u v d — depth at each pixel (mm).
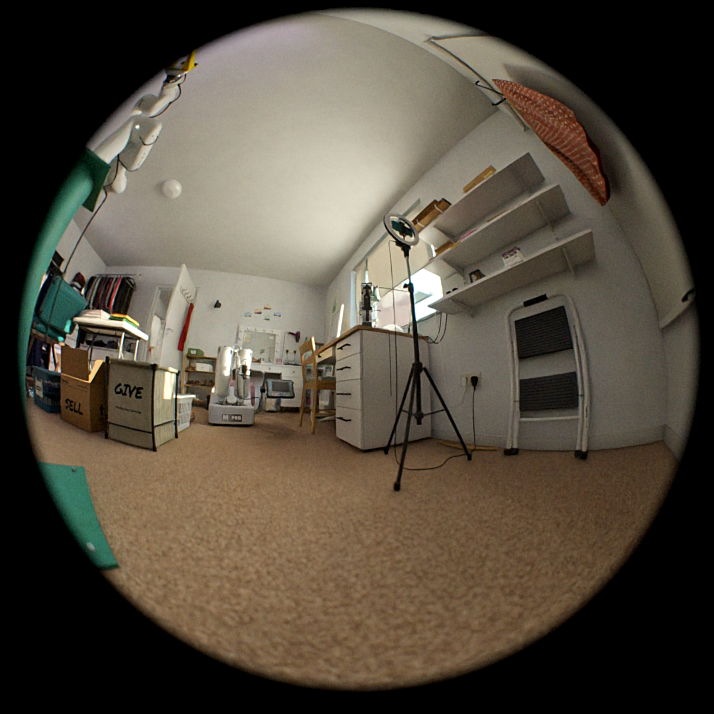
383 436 1110
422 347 1388
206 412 2069
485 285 867
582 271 517
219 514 330
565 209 486
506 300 933
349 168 1531
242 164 1271
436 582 171
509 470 561
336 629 84
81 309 536
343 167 1516
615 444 300
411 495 532
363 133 1129
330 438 1401
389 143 1227
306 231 2452
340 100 780
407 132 1086
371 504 492
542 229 679
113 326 736
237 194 1639
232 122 763
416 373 831
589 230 328
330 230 2466
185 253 2382
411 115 900
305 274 3537
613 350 392
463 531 304
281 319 3551
